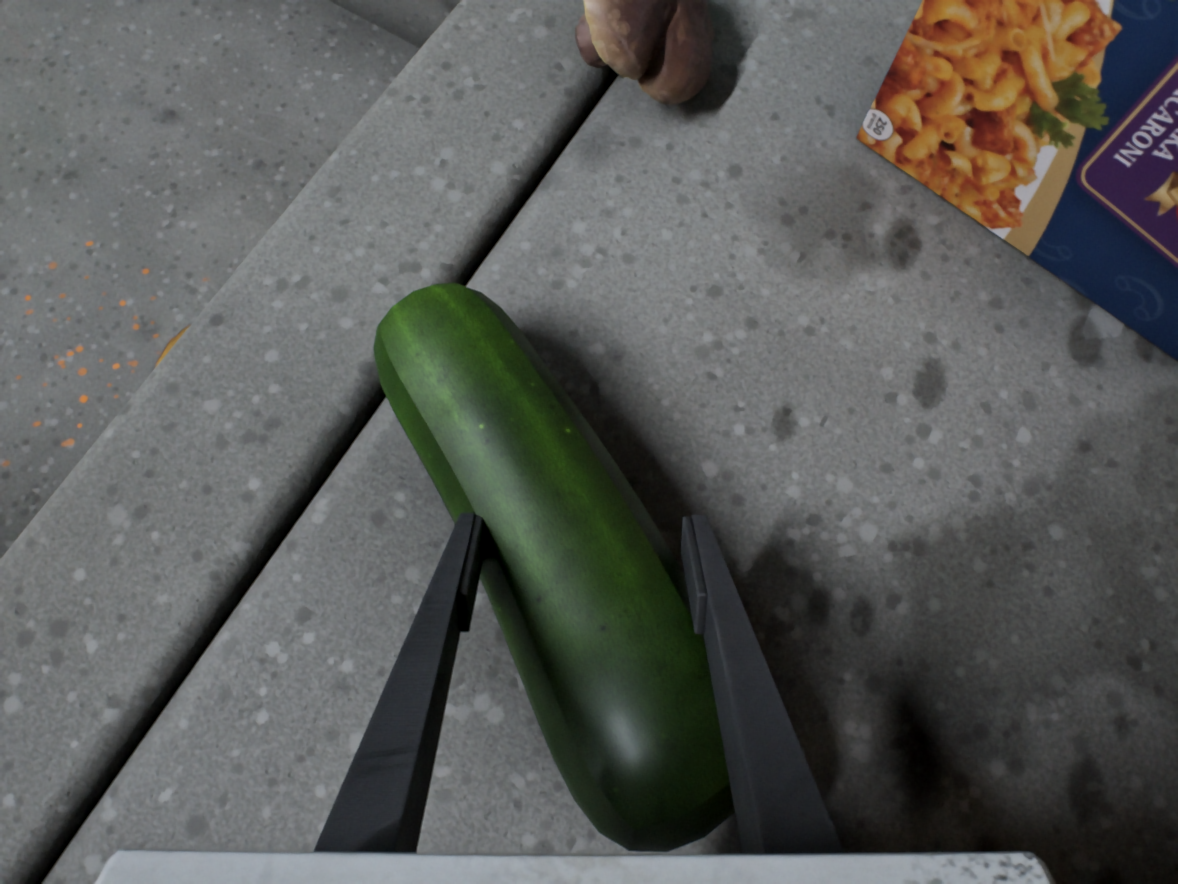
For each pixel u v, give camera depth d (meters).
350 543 0.245
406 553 0.244
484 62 0.300
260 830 0.220
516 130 0.292
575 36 0.289
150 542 0.242
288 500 0.250
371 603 0.240
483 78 0.298
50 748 0.223
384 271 0.272
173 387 0.257
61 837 0.221
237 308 0.266
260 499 0.247
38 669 0.230
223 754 0.225
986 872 0.092
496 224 0.284
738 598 0.179
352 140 0.288
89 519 0.243
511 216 0.290
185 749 0.225
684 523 0.208
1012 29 0.229
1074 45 0.221
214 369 0.259
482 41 0.303
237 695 0.230
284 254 0.273
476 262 0.283
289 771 0.225
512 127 0.292
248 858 0.092
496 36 0.304
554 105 0.296
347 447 0.263
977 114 0.256
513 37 0.304
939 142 0.273
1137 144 0.229
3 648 0.231
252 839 0.219
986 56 0.240
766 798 0.131
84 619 0.234
